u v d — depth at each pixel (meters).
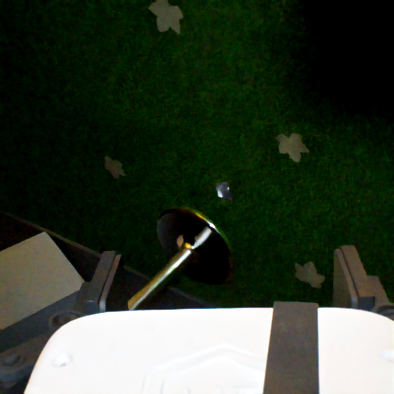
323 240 1.761
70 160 2.331
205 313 0.176
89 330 0.173
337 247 1.751
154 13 1.666
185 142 1.895
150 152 2.022
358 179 1.580
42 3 1.945
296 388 0.138
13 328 2.412
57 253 2.648
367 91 1.430
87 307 0.211
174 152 1.944
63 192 2.486
